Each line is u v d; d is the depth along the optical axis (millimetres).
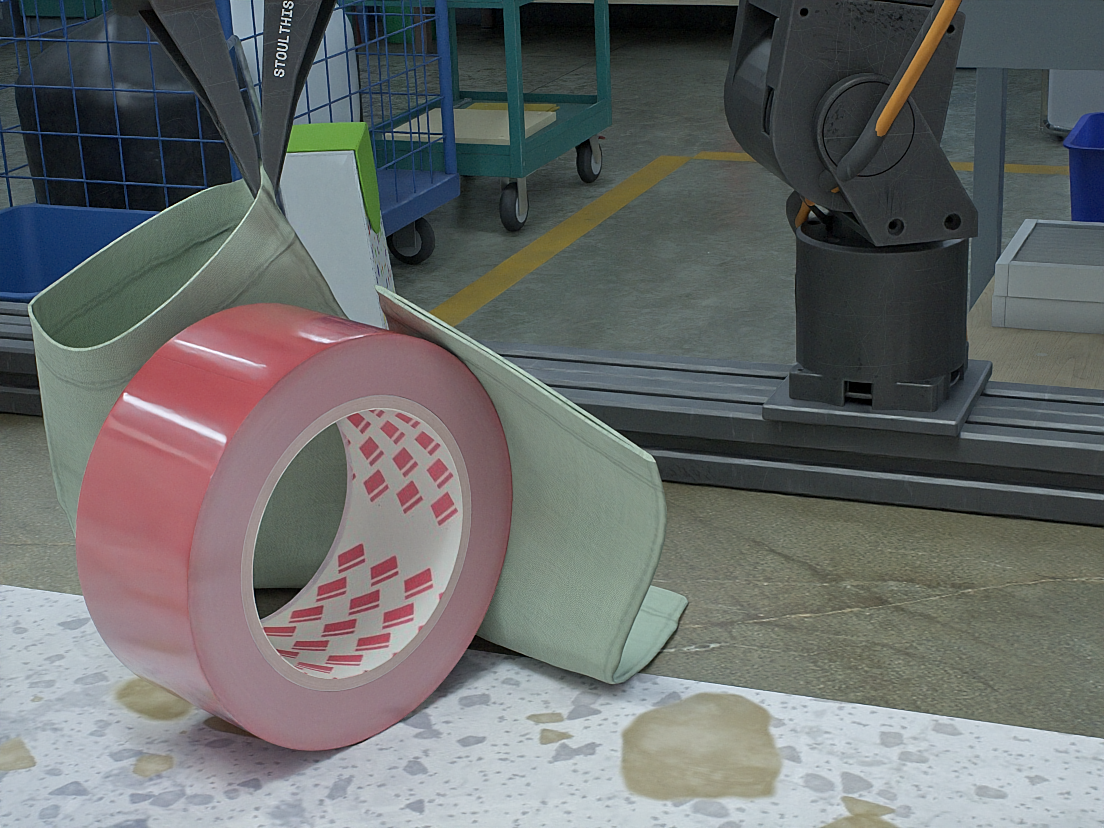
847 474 724
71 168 3292
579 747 565
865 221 674
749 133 698
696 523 715
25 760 572
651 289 3679
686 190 4387
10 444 822
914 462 719
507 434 590
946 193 676
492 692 599
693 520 718
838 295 704
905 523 708
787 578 669
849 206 676
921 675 600
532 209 4284
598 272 3801
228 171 3347
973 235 683
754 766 552
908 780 542
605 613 579
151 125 3222
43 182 3344
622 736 570
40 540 726
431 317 558
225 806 543
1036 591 652
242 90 3131
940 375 713
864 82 657
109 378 571
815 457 732
